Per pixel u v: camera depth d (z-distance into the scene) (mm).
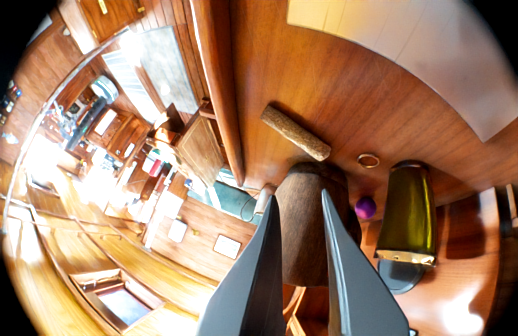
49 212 646
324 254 175
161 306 876
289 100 141
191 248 2196
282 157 250
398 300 165
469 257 74
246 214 2385
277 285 77
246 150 272
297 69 106
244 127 211
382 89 88
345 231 57
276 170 304
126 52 878
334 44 75
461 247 95
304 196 192
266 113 152
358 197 274
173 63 1018
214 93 124
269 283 65
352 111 122
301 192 196
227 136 190
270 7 63
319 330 262
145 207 4253
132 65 1066
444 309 71
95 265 765
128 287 932
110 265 950
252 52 103
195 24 63
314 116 148
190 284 1597
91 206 1789
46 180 871
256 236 69
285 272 166
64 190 1262
